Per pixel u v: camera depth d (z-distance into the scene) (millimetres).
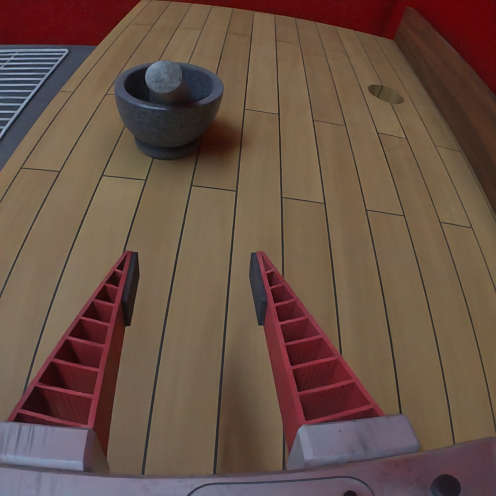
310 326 129
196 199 367
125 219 339
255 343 286
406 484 67
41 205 334
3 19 839
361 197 406
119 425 233
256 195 382
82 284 292
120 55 532
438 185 446
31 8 824
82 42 918
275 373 123
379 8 830
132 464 219
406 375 286
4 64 632
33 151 377
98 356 113
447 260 370
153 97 322
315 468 71
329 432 88
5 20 842
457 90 524
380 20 856
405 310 324
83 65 502
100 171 371
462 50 542
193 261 323
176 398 251
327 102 523
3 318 263
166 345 274
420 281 347
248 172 402
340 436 87
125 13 859
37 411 96
